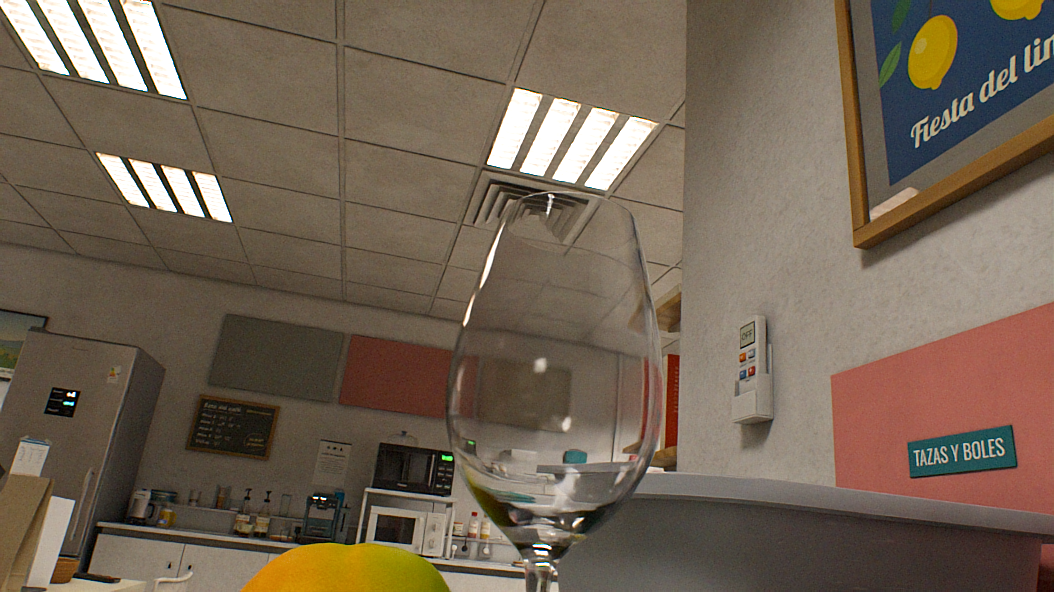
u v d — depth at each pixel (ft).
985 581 1.388
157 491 13.392
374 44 7.478
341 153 9.785
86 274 14.832
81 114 9.379
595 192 10.115
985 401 1.946
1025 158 1.935
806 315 2.920
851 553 1.320
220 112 9.042
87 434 11.852
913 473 2.155
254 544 12.402
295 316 15.706
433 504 14.666
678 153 8.894
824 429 2.666
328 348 15.549
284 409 15.001
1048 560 1.674
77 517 11.265
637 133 8.647
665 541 1.330
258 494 14.325
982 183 2.081
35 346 12.078
